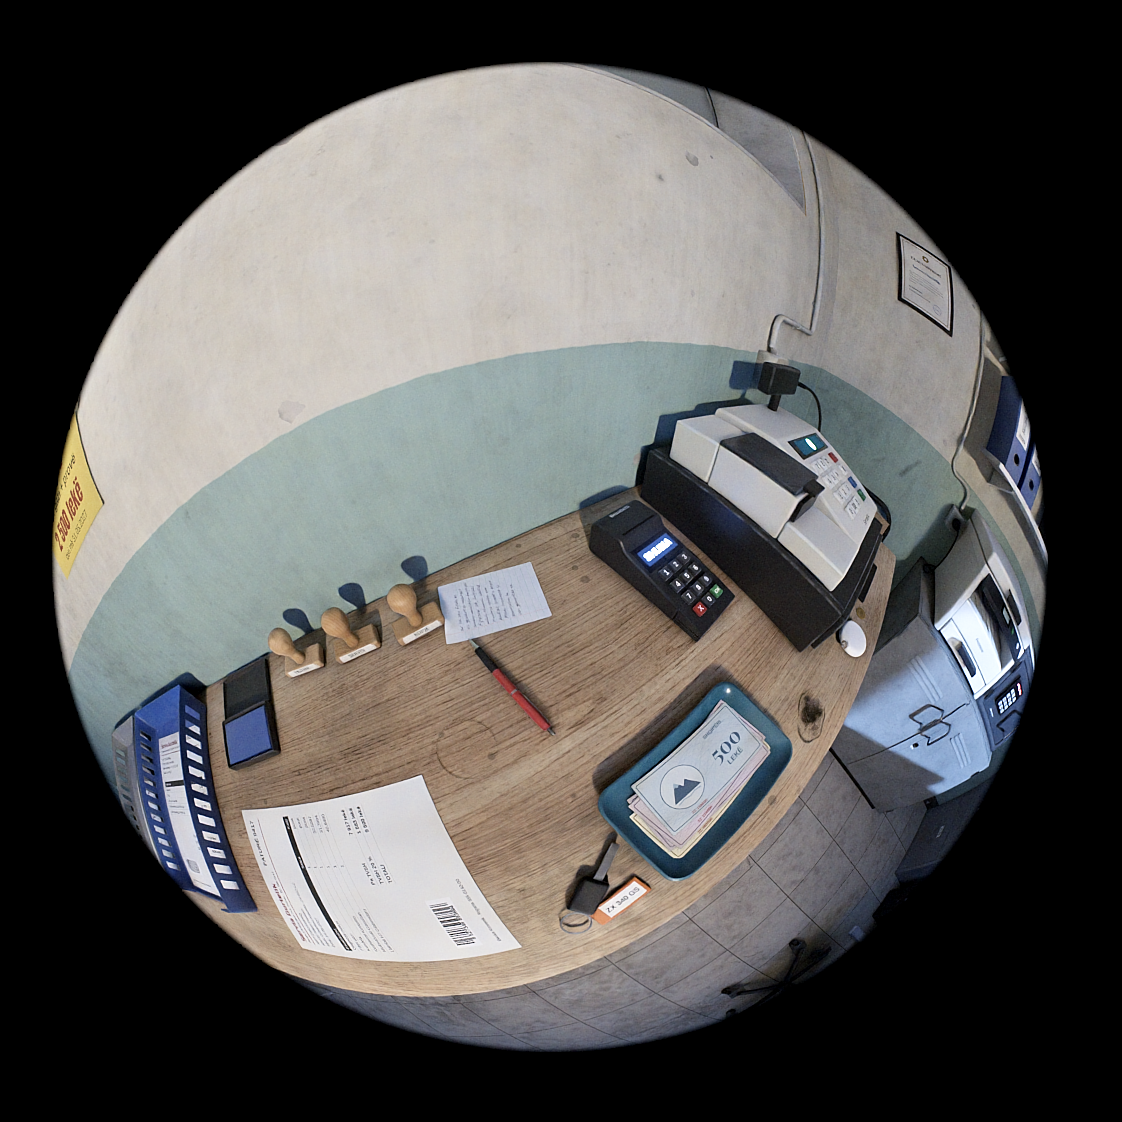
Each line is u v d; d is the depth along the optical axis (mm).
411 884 152
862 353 508
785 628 315
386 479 290
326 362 181
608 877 168
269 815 159
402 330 202
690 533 428
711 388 471
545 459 392
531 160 110
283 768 209
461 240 163
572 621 356
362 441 249
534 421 345
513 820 211
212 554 196
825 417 787
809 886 371
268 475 205
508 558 423
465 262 182
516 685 305
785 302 396
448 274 184
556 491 442
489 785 234
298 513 248
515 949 108
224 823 116
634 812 209
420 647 333
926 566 524
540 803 223
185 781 97
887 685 529
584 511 486
